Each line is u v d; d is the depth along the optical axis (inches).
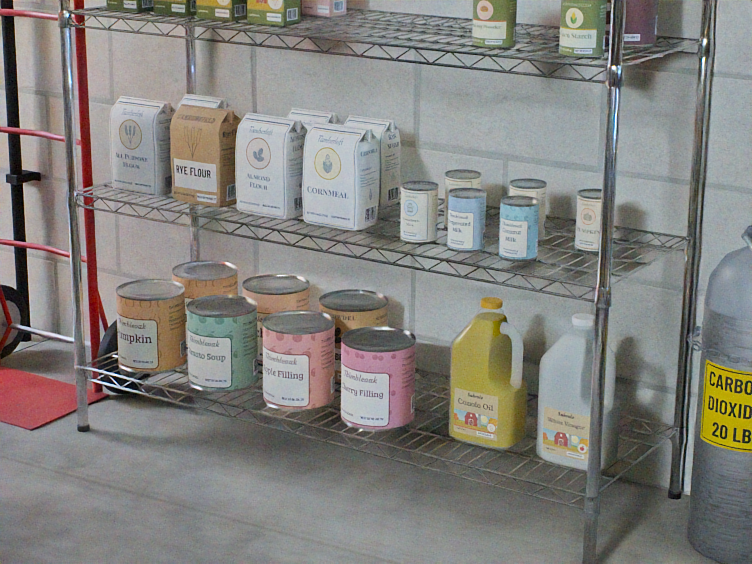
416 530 125.93
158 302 140.10
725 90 122.91
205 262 151.67
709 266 127.04
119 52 155.78
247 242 152.57
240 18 129.50
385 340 129.94
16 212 165.22
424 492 132.96
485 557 121.50
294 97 145.48
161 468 137.23
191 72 149.73
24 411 149.09
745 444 117.38
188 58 149.37
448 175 126.68
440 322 142.52
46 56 161.28
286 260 150.48
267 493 132.45
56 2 158.78
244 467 137.63
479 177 126.94
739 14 120.85
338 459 139.53
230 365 136.77
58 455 139.74
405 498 131.77
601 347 113.59
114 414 149.31
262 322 133.65
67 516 127.75
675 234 128.07
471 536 124.99
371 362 127.51
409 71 138.13
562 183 132.57
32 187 166.74
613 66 107.84
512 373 125.04
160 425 146.77
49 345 168.21
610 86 108.19
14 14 148.27
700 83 122.32
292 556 121.34
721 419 117.86
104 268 163.88
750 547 119.61
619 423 123.09
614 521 127.88
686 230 127.46
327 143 126.24
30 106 164.18
